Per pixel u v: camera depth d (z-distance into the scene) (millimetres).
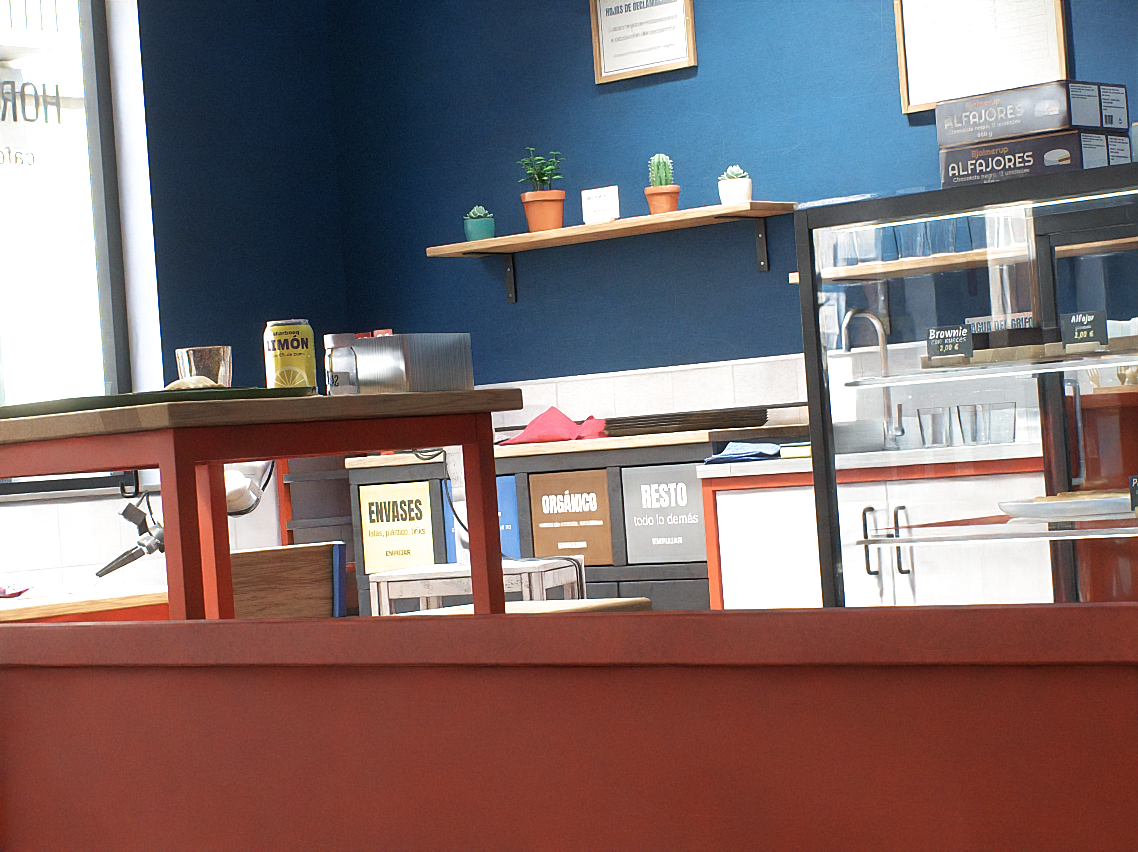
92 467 3208
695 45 6997
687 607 6459
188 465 3124
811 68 6766
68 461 3236
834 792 1294
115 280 7417
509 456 6805
